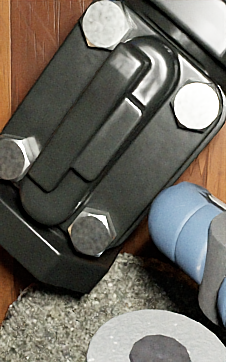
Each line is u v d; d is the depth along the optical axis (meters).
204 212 0.116
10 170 0.165
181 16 0.146
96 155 0.145
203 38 0.146
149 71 0.142
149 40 0.141
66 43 0.158
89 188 0.154
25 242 0.172
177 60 0.151
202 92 0.146
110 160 0.146
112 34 0.149
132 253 0.229
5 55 0.224
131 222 0.165
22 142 0.163
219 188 0.214
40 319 0.234
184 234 0.117
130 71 0.133
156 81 0.142
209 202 0.120
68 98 0.161
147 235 0.225
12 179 0.166
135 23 0.152
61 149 0.145
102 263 0.184
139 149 0.159
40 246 0.171
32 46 0.220
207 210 0.117
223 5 0.143
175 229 0.119
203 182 0.215
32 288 0.233
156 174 0.160
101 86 0.136
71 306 0.229
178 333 0.066
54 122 0.164
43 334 0.236
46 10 0.216
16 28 0.220
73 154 0.144
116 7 0.147
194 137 0.155
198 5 0.145
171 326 0.067
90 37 0.151
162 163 0.159
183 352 0.063
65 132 0.143
